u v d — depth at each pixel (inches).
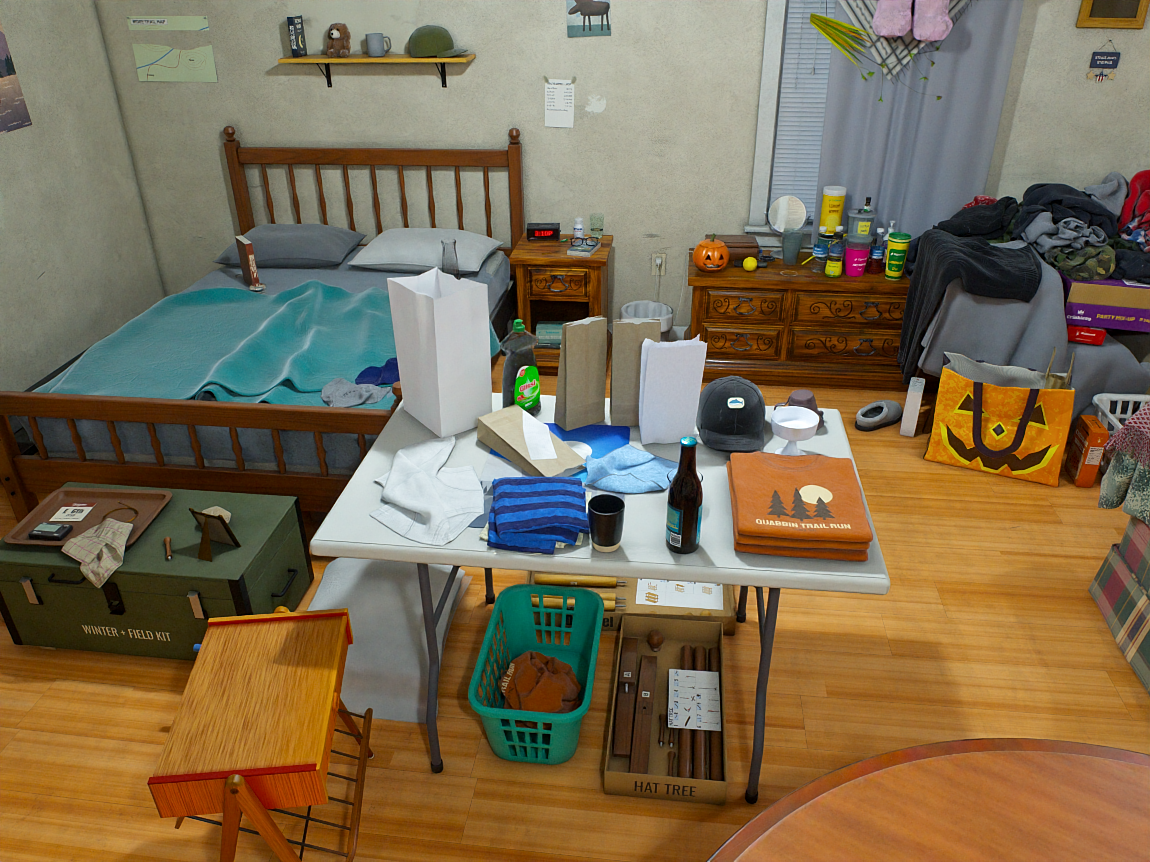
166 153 177.30
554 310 178.94
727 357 163.91
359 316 140.12
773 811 50.56
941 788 51.74
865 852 48.13
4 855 79.79
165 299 147.36
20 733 92.57
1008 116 154.62
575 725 85.55
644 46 156.57
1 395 112.24
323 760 66.82
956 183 156.92
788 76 157.08
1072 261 135.09
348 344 131.38
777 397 160.34
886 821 49.84
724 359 164.04
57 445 118.08
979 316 134.89
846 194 161.95
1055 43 148.02
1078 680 97.88
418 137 169.55
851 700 95.87
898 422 151.54
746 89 157.99
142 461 117.86
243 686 71.33
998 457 132.83
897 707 94.87
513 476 82.17
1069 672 98.99
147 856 79.80
